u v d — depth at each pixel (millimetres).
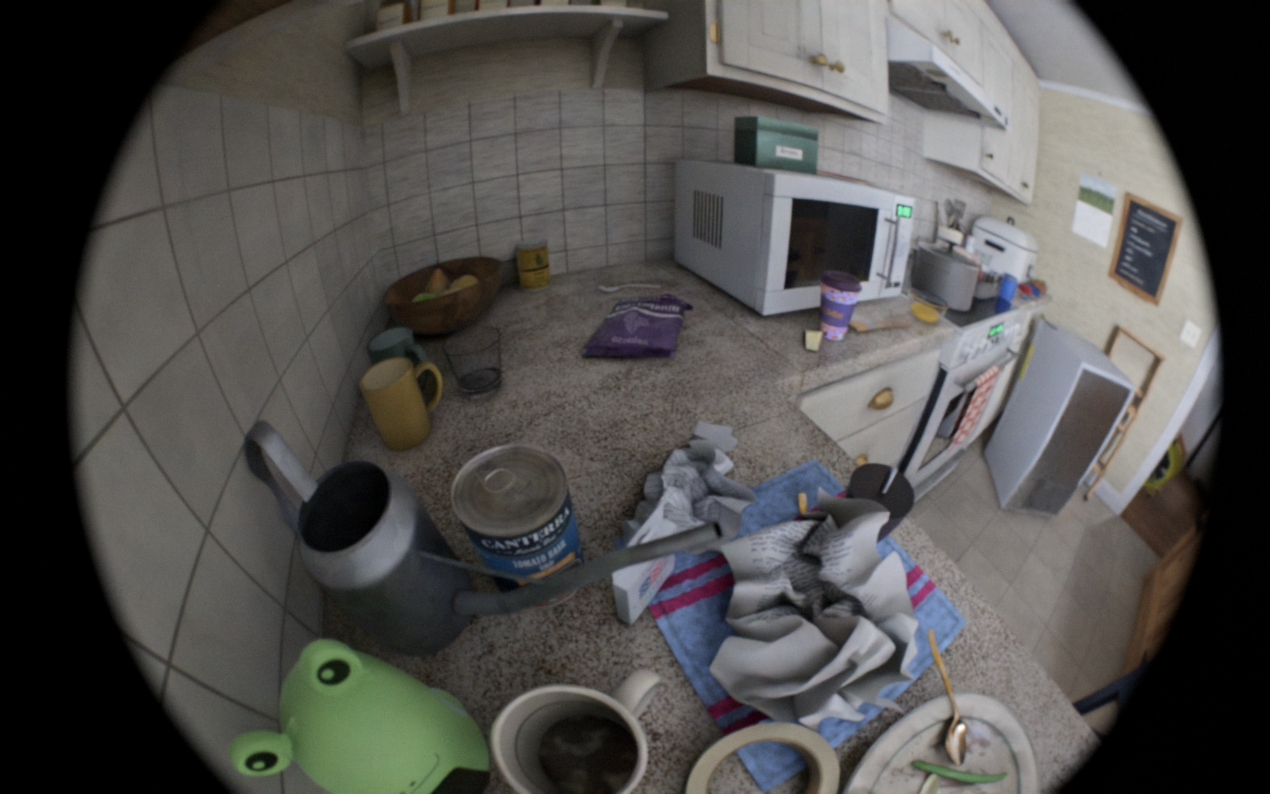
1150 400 774
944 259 838
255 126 191
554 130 797
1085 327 1203
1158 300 642
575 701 183
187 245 130
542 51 667
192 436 138
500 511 257
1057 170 1064
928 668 211
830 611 257
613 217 980
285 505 253
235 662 103
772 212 636
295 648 179
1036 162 1187
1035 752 85
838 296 646
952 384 891
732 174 702
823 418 716
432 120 660
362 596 189
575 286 919
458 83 638
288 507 256
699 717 218
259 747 52
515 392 567
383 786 80
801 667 204
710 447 366
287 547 236
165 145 75
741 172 675
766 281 710
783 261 698
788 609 268
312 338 396
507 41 619
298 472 210
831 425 742
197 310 152
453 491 267
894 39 584
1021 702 140
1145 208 572
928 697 188
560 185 882
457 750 137
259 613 155
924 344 746
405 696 131
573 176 881
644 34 711
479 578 320
